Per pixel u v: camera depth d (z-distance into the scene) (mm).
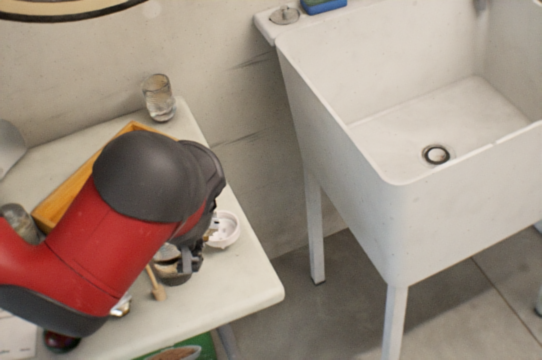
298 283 1958
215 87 1586
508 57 1560
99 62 1426
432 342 1734
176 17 1438
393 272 1240
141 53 1455
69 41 1368
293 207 1942
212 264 1144
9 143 1395
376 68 1567
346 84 1558
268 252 2019
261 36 1553
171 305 1085
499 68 1610
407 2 1500
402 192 1059
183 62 1511
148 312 1078
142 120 1478
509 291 1819
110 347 1030
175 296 1099
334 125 1210
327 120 1243
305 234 2038
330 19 1445
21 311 511
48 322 514
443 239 1213
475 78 1702
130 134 554
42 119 1448
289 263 2021
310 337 1806
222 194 1272
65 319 513
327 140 1300
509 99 1605
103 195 529
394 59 1574
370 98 1610
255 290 1089
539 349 1655
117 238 525
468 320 1769
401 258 1198
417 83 1644
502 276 1864
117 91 1486
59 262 516
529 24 1444
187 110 1488
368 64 1552
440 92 1680
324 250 2042
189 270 751
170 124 1455
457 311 1798
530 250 1918
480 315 1774
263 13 1495
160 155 537
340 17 1452
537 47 1440
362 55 1531
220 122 1653
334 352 1757
